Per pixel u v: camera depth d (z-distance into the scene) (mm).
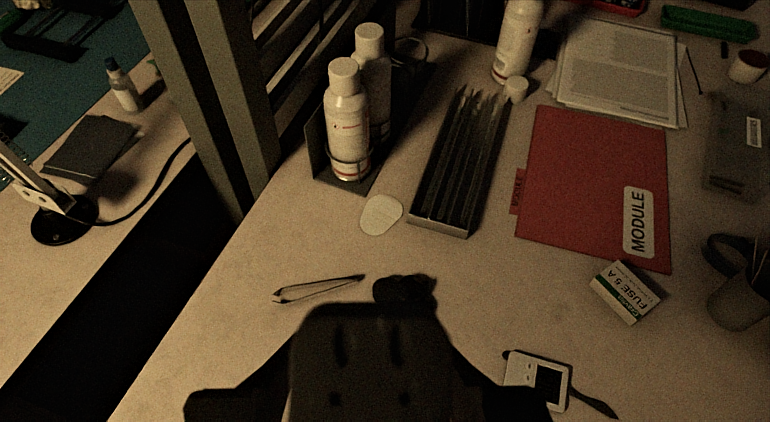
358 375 142
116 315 1302
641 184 808
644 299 668
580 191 797
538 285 703
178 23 629
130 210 762
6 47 976
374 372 142
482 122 884
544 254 733
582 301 690
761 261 628
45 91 907
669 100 923
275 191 789
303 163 824
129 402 600
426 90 934
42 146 830
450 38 1027
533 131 877
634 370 636
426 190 793
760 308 610
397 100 912
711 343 659
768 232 764
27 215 752
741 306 627
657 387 625
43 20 996
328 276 704
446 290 696
